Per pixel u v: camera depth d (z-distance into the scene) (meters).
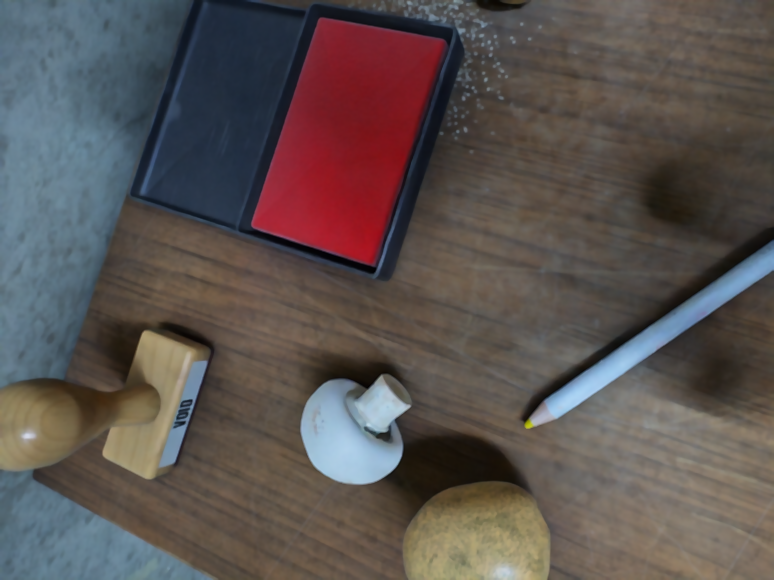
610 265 0.186
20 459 0.155
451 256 0.201
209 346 0.224
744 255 0.175
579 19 0.197
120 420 0.192
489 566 0.140
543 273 0.191
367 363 0.205
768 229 0.174
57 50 0.202
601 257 0.187
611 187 0.188
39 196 0.213
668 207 0.182
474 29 0.207
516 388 0.190
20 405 0.155
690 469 0.173
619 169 0.188
